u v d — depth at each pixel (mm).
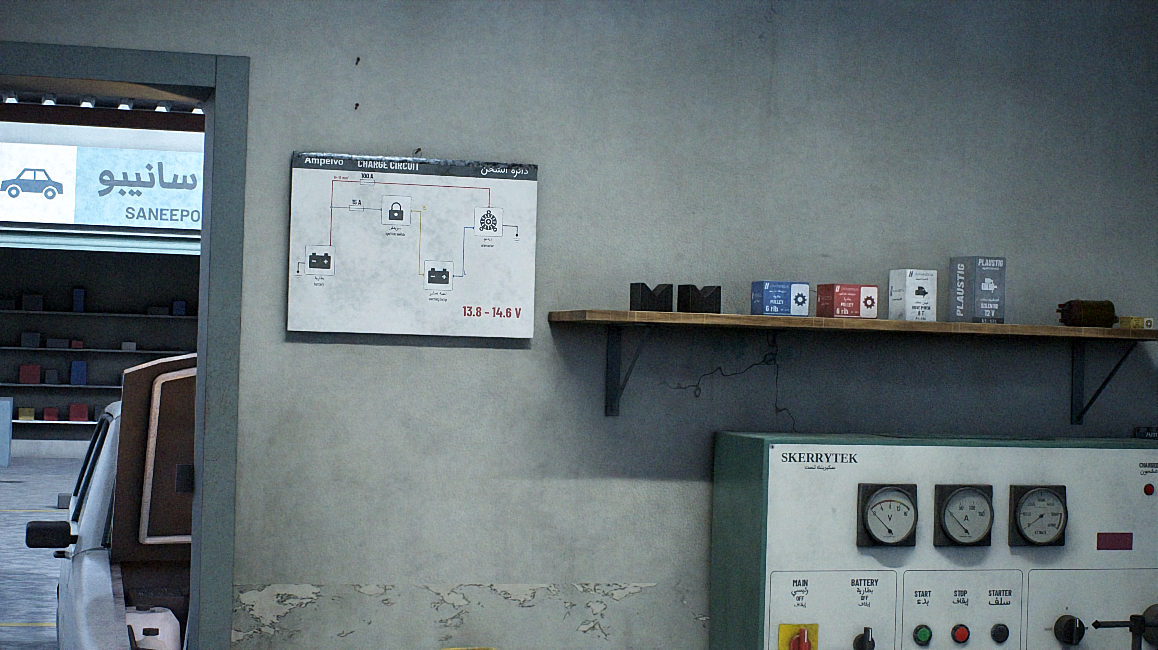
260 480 3160
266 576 3161
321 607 3185
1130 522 3292
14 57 3058
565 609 3298
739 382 3388
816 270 3429
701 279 3371
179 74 3128
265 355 3165
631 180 3338
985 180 3521
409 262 3212
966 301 3350
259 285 3163
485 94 3270
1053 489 3239
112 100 9563
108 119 9742
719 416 3377
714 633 3307
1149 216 3614
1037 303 3548
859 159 3454
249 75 3162
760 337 3399
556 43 3304
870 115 3461
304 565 3178
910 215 3480
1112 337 3318
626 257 3334
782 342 3410
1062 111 3566
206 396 3134
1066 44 3570
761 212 3402
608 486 3321
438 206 3227
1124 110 3602
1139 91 3611
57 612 7842
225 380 3143
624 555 3327
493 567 3265
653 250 3347
